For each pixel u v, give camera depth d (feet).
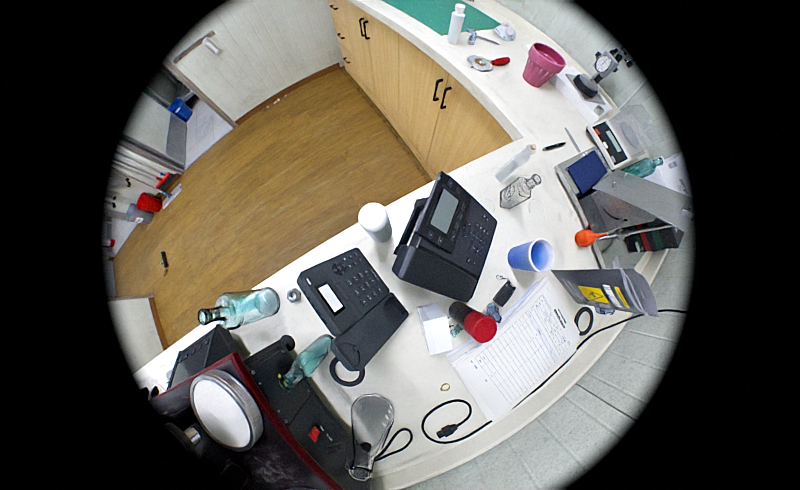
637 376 0.685
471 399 1.195
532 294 1.177
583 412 0.789
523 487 0.584
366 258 1.358
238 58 3.150
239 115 4.683
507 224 1.393
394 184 4.552
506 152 1.488
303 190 4.548
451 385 1.218
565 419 0.839
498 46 1.763
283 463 0.602
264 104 4.935
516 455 0.817
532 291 1.182
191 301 4.093
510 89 1.620
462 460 0.963
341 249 1.368
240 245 4.347
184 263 4.263
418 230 0.964
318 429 0.861
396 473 1.056
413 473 1.006
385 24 2.117
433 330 0.941
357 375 1.233
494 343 1.119
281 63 4.040
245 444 0.550
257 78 4.010
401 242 1.324
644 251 1.255
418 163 4.636
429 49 1.776
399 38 2.137
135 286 4.102
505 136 1.820
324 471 0.635
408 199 1.420
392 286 1.330
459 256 1.177
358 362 0.851
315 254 1.362
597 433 0.600
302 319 1.292
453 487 0.795
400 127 4.389
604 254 1.255
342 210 4.463
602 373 0.929
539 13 1.507
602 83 1.487
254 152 4.761
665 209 0.738
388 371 1.239
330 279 1.009
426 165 4.389
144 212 4.118
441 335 0.938
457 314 1.100
